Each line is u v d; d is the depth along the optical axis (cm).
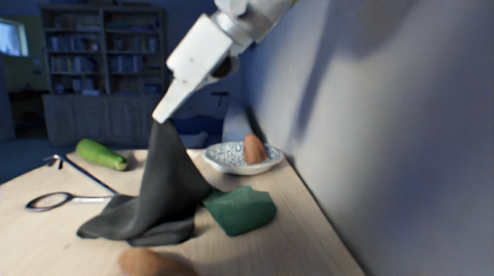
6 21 429.0
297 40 61.1
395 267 23.9
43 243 29.0
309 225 34.2
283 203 40.3
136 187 45.0
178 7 365.4
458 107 17.3
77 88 350.7
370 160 28.6
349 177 33.8
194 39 26.0
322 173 44.0
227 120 117.9
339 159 37.0
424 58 20.4
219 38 25.7
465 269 16.5
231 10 25.1
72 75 366.3
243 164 57.1
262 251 28.8
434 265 19.2
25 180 46.6
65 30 331.0
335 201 38.3
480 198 15.6
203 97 395.6
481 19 15.5
